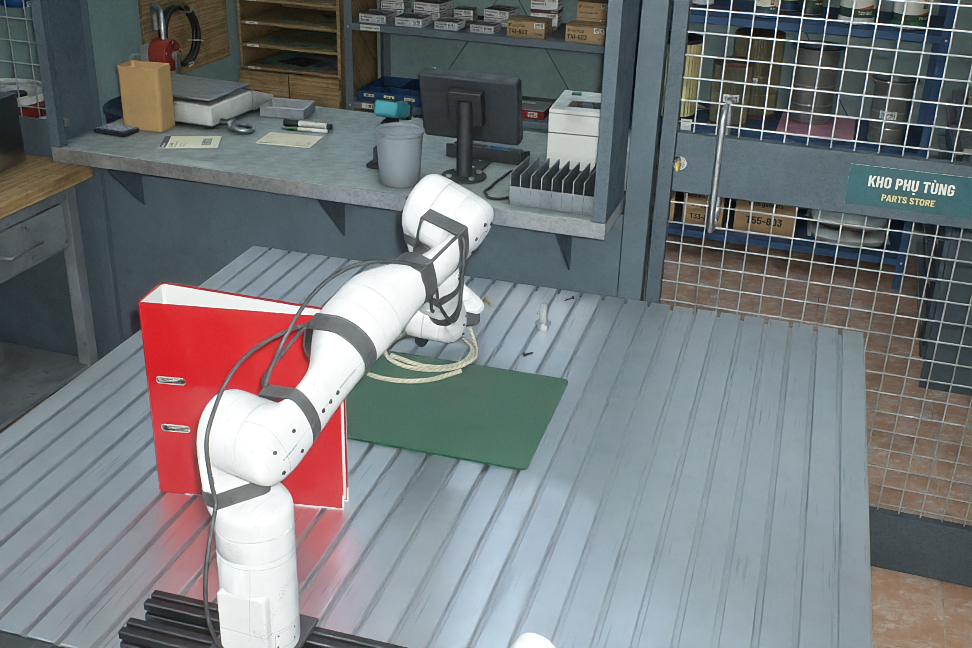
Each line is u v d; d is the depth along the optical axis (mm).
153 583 1530
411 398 1989
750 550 1623
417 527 1665
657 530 1661
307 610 1477
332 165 2793
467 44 5119
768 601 1521
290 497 1303
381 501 1707
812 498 1749
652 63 2485
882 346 4009
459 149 2695
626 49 2384
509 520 1672
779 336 2272
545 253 2773
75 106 2932
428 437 1872
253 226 3015
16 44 3713
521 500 1721
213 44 4820
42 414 1910
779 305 4307
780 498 1746
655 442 1909
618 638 1446
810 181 2484
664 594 1528
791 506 1727
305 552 1588
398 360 2119
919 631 2635
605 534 1648
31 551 1583
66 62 2871
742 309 4263
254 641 1321
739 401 2023
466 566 1573
